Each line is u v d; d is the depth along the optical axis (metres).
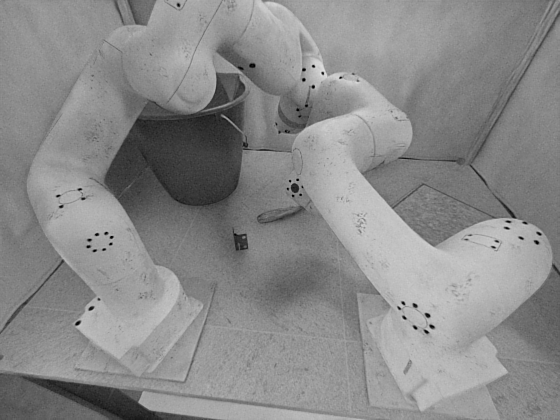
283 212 0.658
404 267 0.218
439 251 0.224
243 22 0.282
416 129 0.837
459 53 0.686
